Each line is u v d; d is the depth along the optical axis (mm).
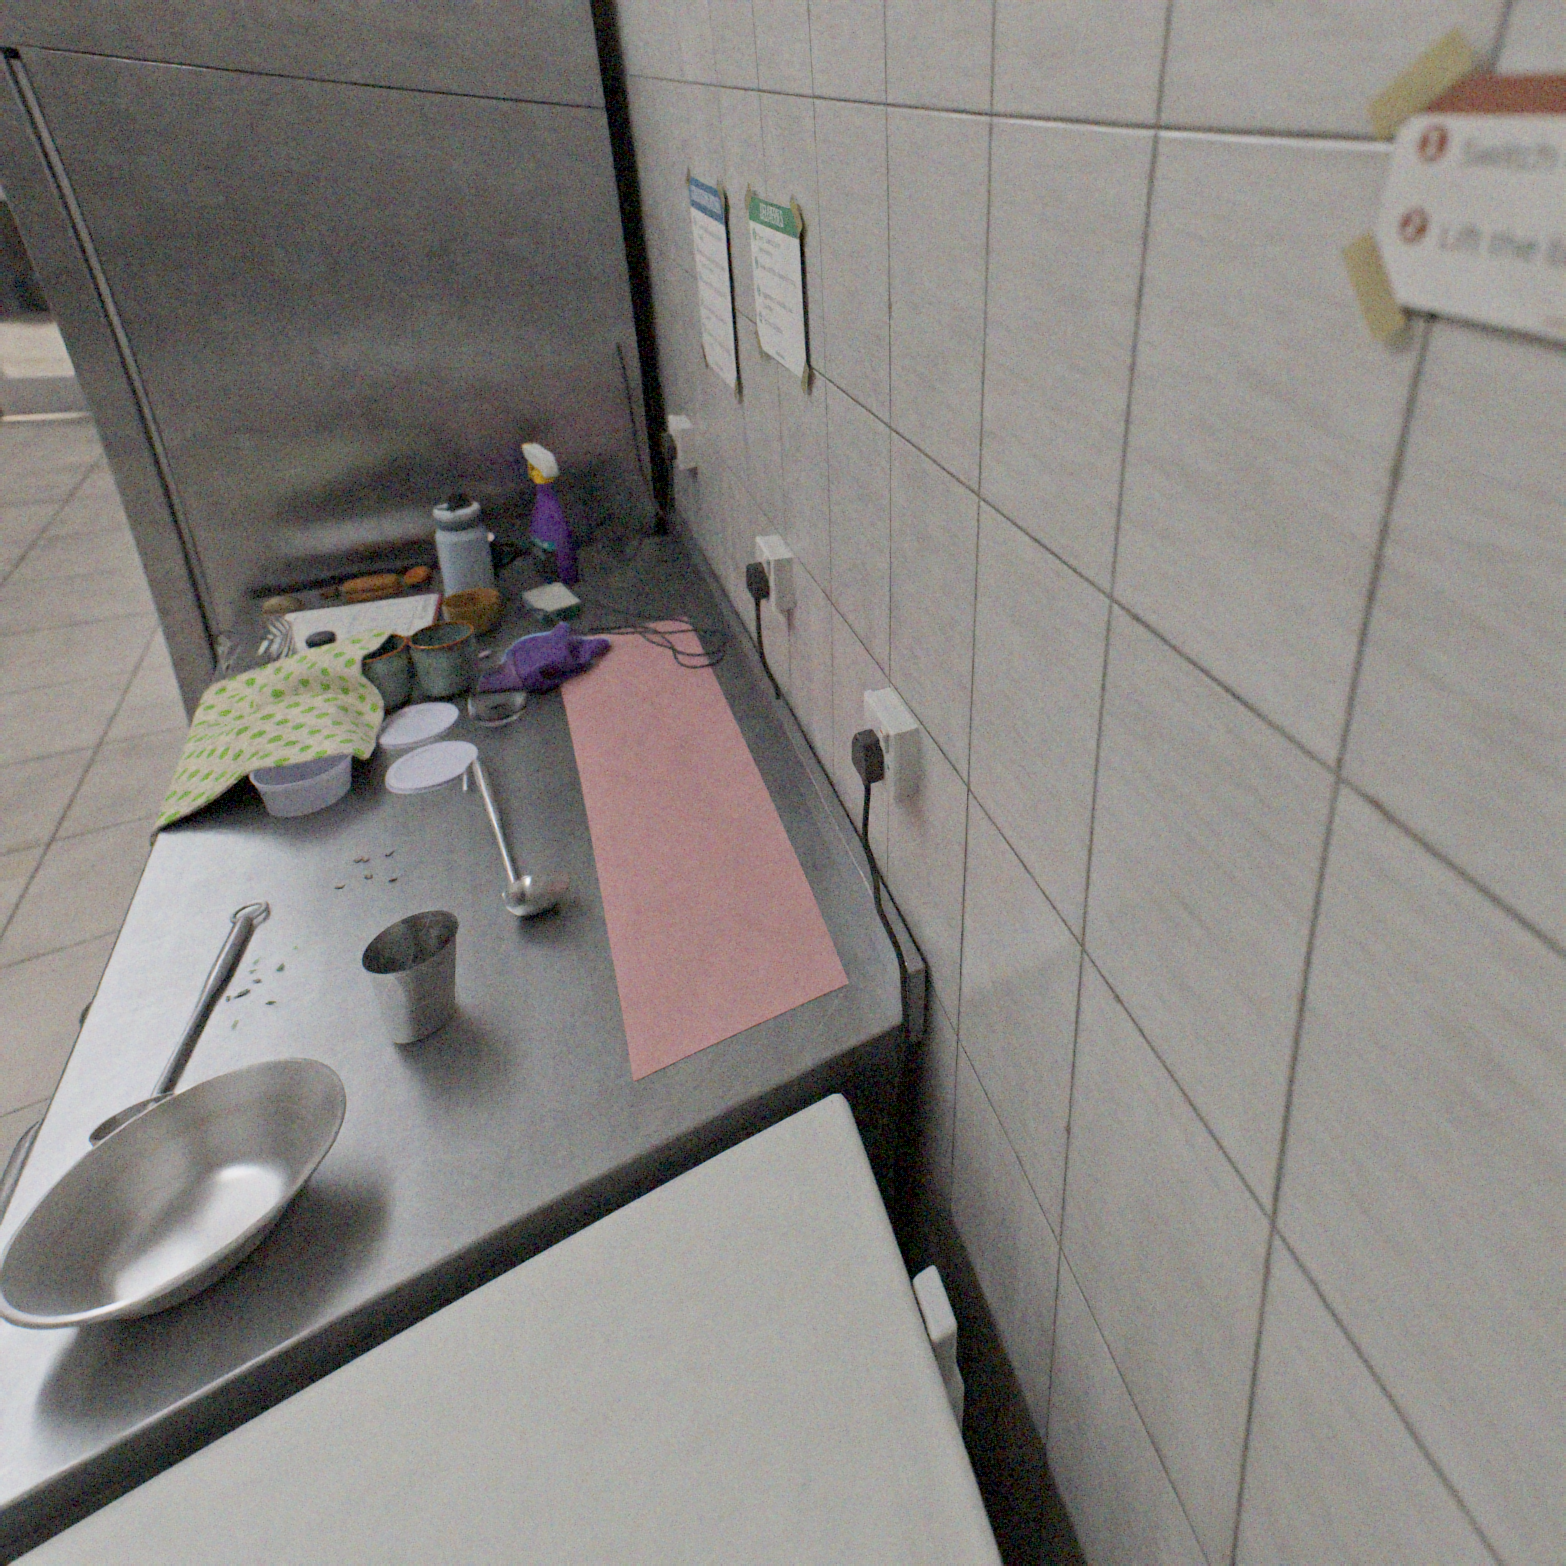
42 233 1612
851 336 1034
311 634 1600
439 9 1722
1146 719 636
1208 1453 703
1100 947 736
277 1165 954
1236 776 563
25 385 5041
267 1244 907
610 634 1773
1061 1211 858
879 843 1190
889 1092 1109
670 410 2080
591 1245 899
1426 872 456
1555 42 356
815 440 1204
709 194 1456
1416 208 401
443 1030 1069
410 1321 899
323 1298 871
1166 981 662
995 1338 1032
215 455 1785
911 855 1091
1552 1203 433
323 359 1804
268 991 1117
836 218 1020
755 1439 793
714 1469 780
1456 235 387
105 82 1586
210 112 1642
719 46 1302
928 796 1020
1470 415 399
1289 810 528
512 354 1934
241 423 1785
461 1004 1095
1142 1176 728
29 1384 841
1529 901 413
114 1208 911
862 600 1129
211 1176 950
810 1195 931
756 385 1419
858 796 1245
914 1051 1162
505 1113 992
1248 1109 604
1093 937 743
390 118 1737
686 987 1109
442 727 1508
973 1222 1051
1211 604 559
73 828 2580
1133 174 569
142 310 1683
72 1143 990
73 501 4262
